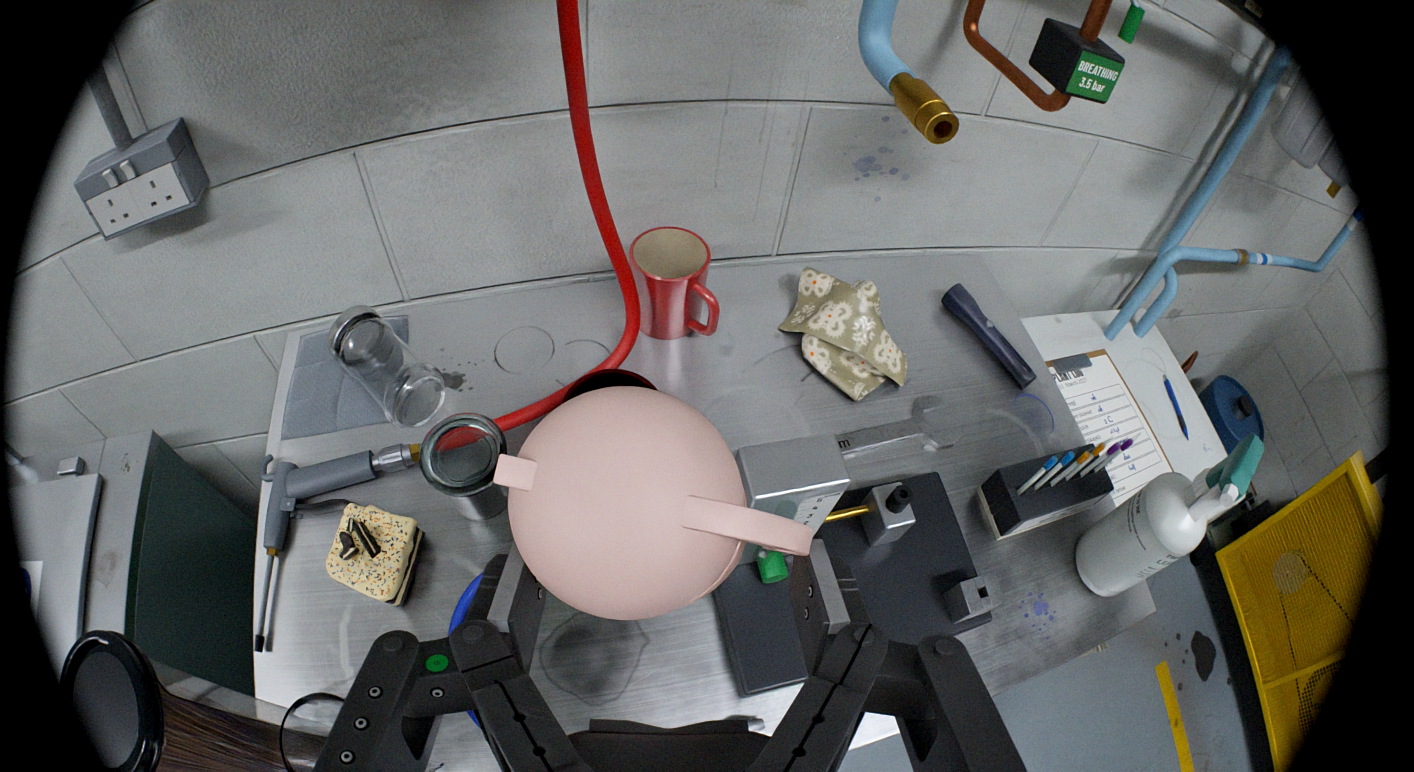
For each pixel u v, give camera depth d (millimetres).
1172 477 449
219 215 480
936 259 790
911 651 131
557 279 708
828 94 561
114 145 351
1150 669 1333
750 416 626
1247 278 1077
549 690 464
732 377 651
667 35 476
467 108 489
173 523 560
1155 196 770
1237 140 604
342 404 590
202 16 304
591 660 483
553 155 561
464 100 481
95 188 342
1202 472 409
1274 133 460
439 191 559
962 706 108
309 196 508
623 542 125
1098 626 520
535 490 130
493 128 516
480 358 638
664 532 126
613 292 702
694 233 628
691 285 604
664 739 105
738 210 679
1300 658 1063
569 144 555
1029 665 498
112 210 372
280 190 489
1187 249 739
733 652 472
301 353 621
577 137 445
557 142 549
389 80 438
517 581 146
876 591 504
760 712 469
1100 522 537
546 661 478
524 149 546
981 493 591
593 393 143
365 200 538
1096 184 732
